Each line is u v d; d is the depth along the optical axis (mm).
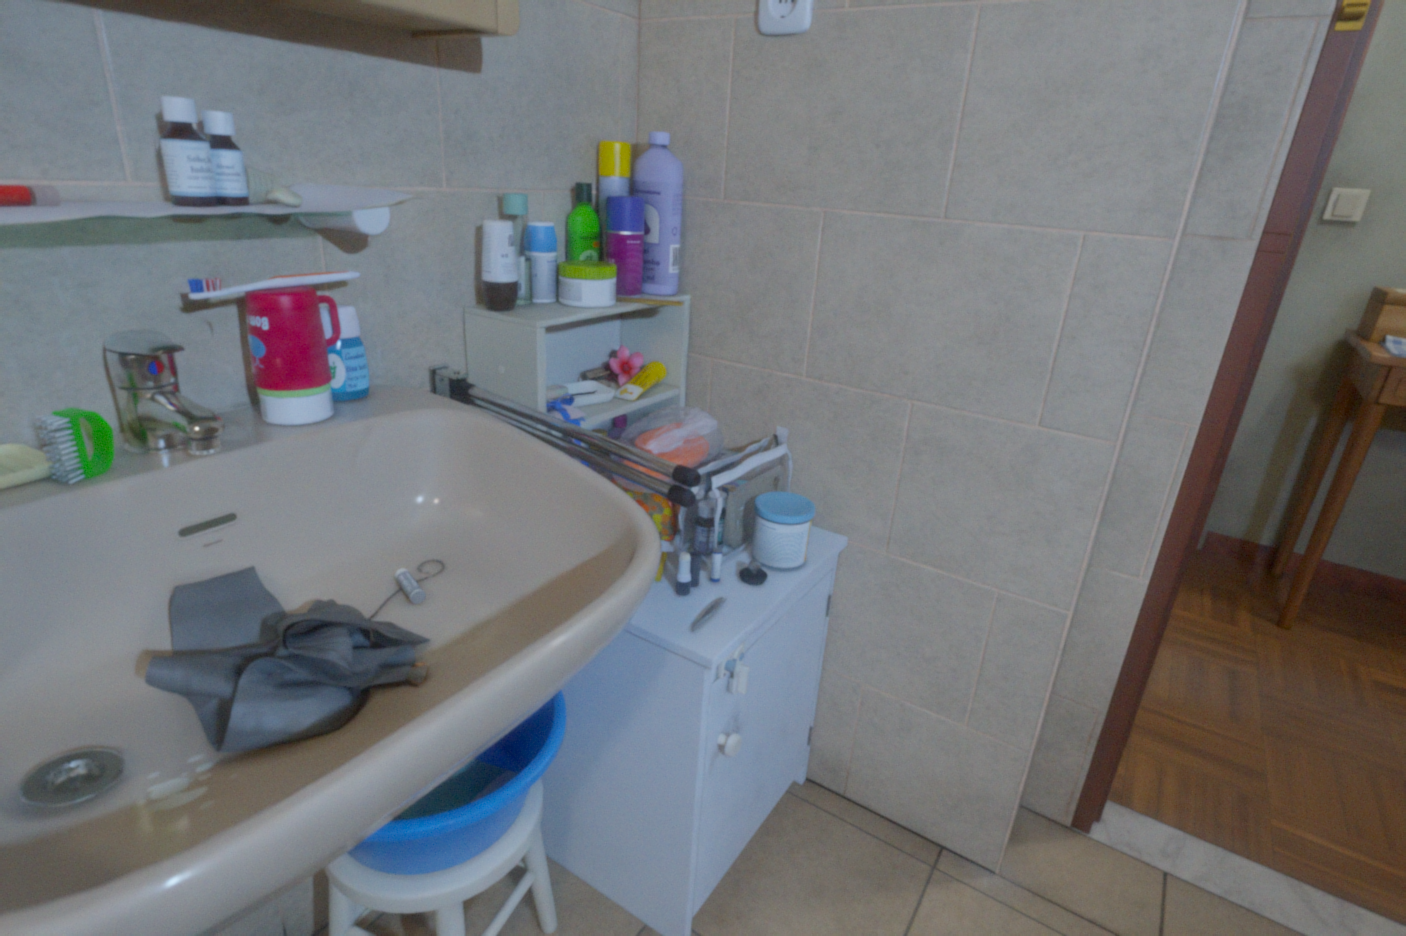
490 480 836
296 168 796
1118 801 1414
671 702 960
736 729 1047
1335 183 2035
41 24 603
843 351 1139
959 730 1211
